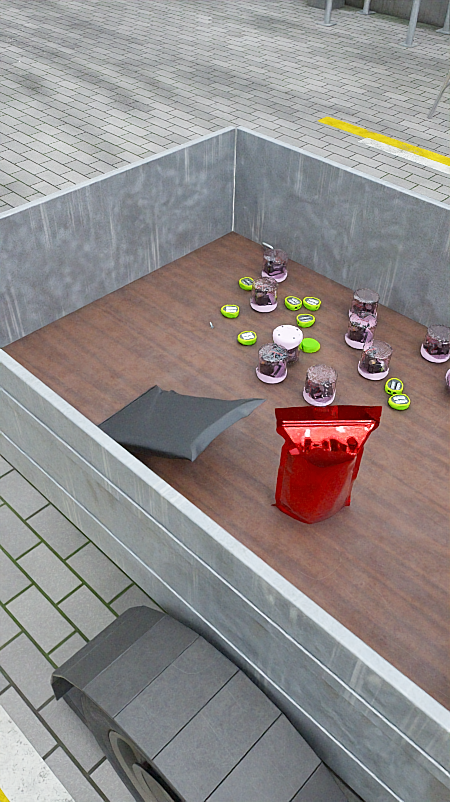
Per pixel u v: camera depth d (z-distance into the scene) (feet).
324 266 6.648
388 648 3.826
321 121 14.334
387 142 13.565
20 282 5.563
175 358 5.703
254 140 6.469
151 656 3.562
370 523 4.471
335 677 2.801
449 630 3.915
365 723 2.846
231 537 2.994
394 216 5.774
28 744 4.991
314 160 6.080
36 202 5.306
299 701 3.241
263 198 6.773
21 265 5.484
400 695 2.513
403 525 4.464
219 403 4.702
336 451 4.017
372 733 2.846
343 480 4.165
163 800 4.150
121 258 6.294
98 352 5.741
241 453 4.912
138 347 5.803
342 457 4.027
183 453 4.220
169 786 3.714
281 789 3.140
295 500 4.325
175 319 6.115
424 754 2.586
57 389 5.383
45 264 5.662
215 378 5.523
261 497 4.614
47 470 4.282
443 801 2.697
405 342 5.934
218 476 4.745
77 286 6.060
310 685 3.053
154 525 3.388
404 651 3.814
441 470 4.831
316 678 2.969
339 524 4.459
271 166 6.482
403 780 2.862
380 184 5.712
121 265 6.341
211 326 6.013
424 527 4.456
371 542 4.359
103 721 3.873
